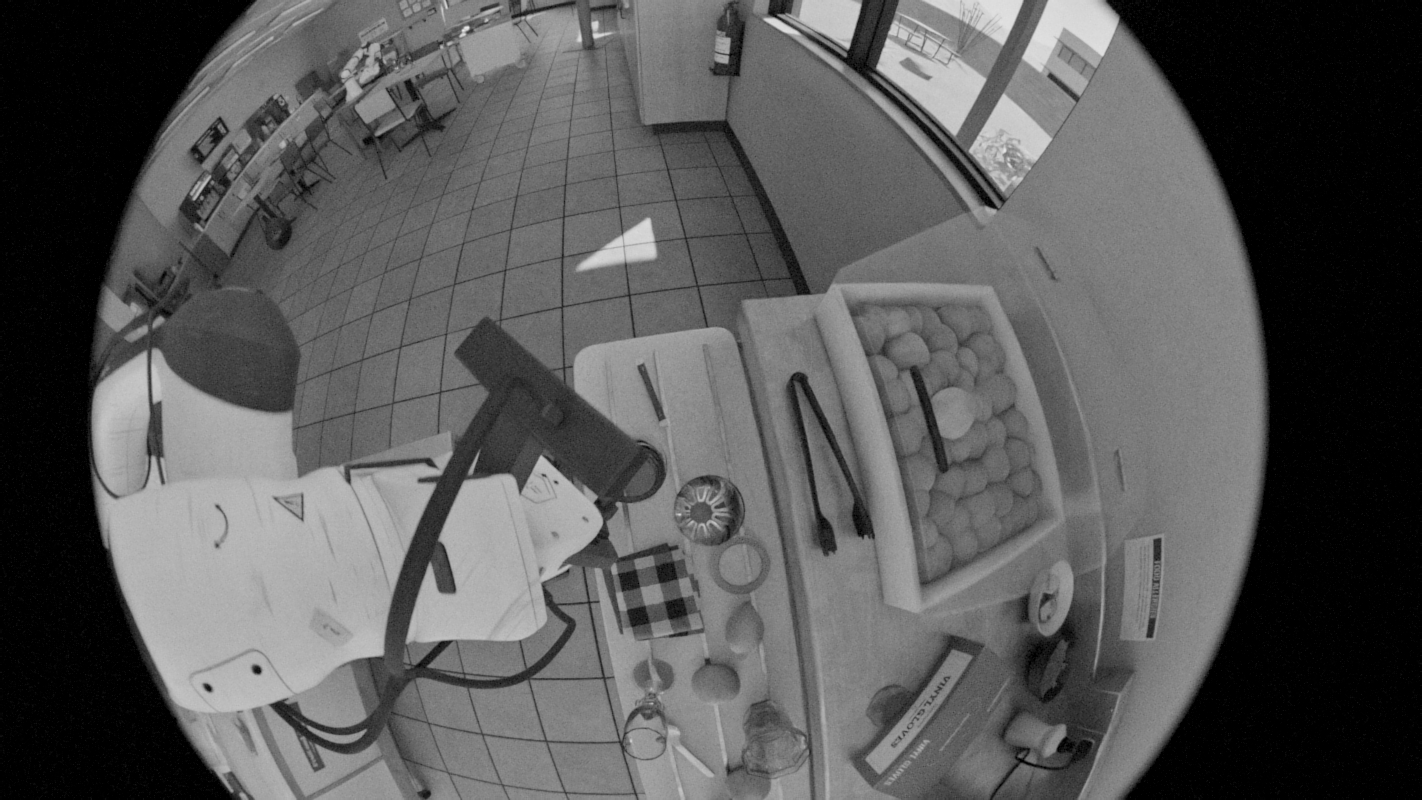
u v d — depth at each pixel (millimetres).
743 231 1687
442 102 2490
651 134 1986
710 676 373
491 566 108
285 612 51
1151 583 146
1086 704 163
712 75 1564
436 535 73
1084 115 149
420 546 68
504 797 835
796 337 485
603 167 1861
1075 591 312
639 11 1094
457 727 952
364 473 114
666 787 338
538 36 3205
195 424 50
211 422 59
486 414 101
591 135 1995
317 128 1617
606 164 1871
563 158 1908
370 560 91
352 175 2145
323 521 82
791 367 471
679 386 527
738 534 465
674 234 1672
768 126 1381
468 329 1509
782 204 1509
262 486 66
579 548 223
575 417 162
